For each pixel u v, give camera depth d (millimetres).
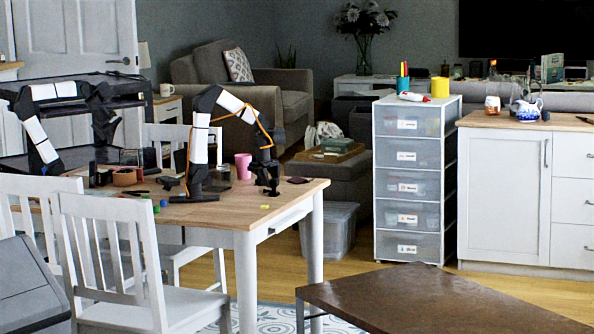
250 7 10663
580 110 5983
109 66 7133
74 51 7213
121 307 4108
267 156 4482
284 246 6542
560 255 5761
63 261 3949
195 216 4192
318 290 4290
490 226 5872
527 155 5713
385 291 4261
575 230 5702
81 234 4141
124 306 4118
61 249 3934
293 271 6059
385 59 10851
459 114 6173
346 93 10631
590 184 5621
